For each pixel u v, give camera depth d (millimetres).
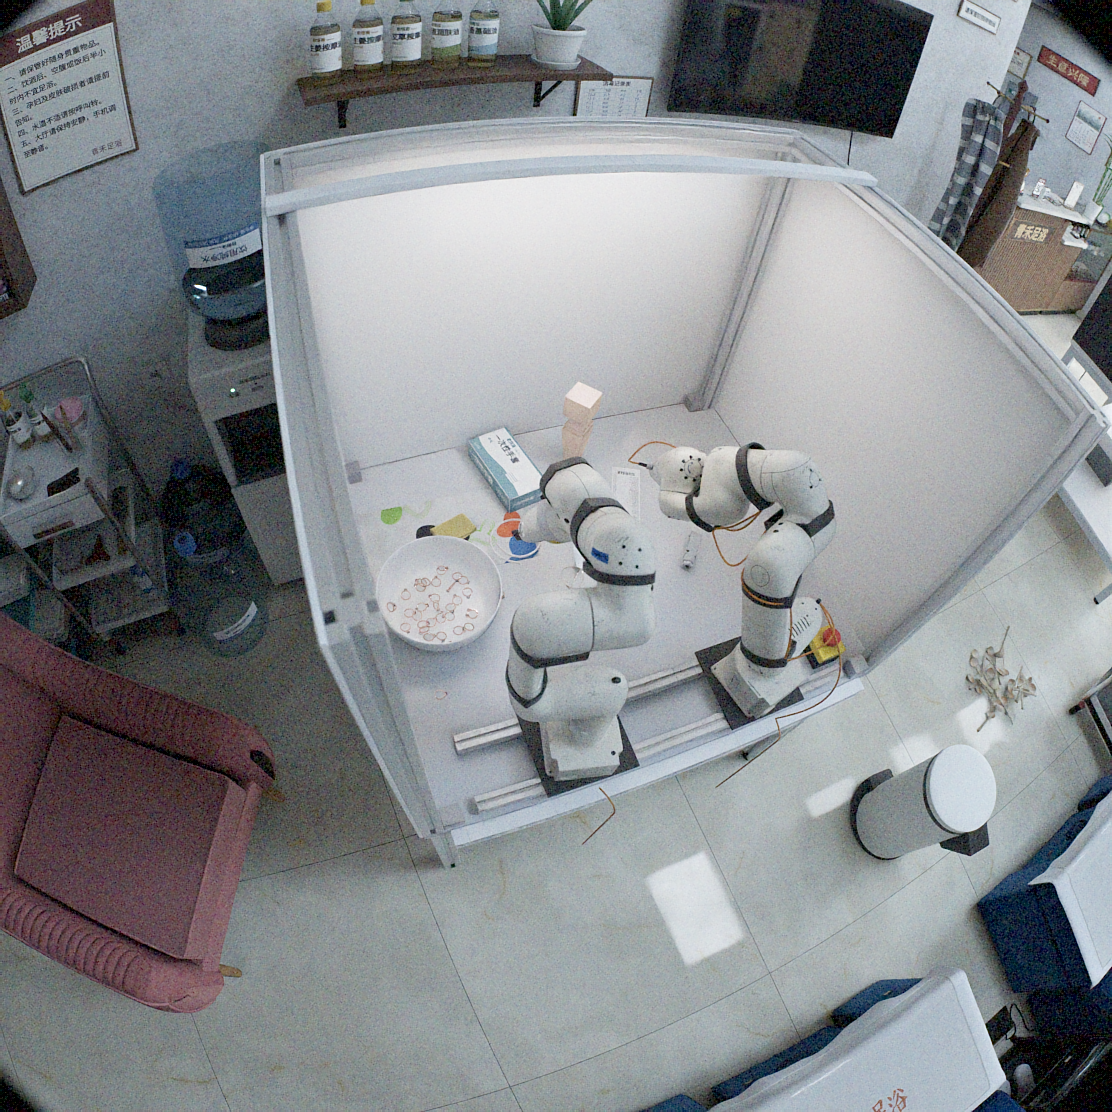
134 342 1548
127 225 1264
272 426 1732
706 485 1024
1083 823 1636
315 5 1013
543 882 1712
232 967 1419
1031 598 2395
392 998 1484
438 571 1379
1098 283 3781
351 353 1253
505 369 1443
